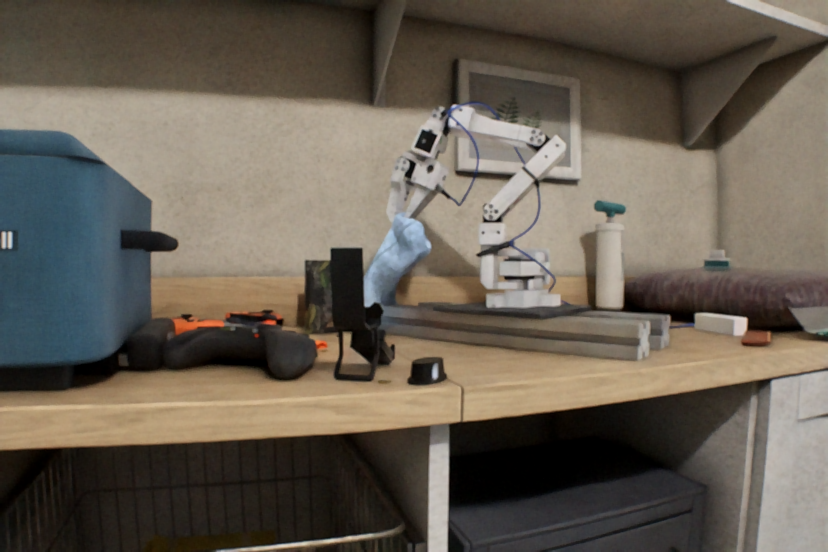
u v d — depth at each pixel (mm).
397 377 494
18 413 344
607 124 1111
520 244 1043
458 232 999
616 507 596
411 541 489
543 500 625
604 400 509
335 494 803
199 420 388
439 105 983
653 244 1157
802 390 628
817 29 910
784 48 993
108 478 784
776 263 1073
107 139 797
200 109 844
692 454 707
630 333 570
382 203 950
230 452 850
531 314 634
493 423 1008
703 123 1127
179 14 827
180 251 840
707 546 669
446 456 482
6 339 366
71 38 772
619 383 515
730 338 723
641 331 569
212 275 857
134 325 549
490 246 723
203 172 849
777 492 618
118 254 468
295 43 893
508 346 669
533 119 1034
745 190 1148
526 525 562
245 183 872
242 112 867
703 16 890
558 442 842
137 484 800
